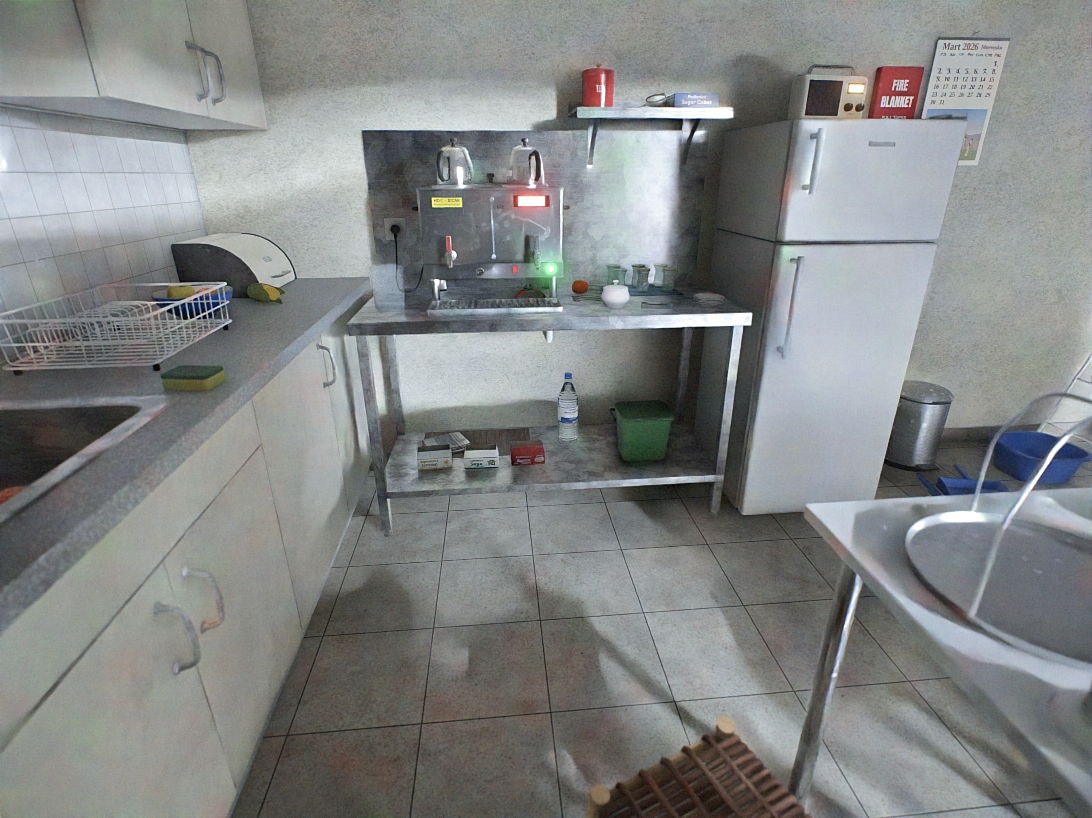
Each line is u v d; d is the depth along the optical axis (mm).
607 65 2153
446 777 1312
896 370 2056
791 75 2227
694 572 1984
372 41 2052
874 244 1876
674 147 2277
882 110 2270
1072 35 2270
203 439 985
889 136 1746
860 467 2203
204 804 1015
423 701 1502
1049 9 2226
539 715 1462
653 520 2283
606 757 1356
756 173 1998
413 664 1616
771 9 2135
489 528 2236
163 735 904
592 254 2407
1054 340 2788
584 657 1637
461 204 1930
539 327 1895
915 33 2213
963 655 700
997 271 2622
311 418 1676
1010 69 2296
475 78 2127
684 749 958
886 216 1839
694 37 2145
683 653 1649
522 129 2208
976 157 2396
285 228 2261
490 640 1698
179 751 945
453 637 1710
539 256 1961
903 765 1335
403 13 2029
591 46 2124
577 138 2231
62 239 1481
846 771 1322
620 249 2410
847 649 1661
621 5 2084
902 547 903
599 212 2344
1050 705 617
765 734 1410
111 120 1691
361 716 1461
